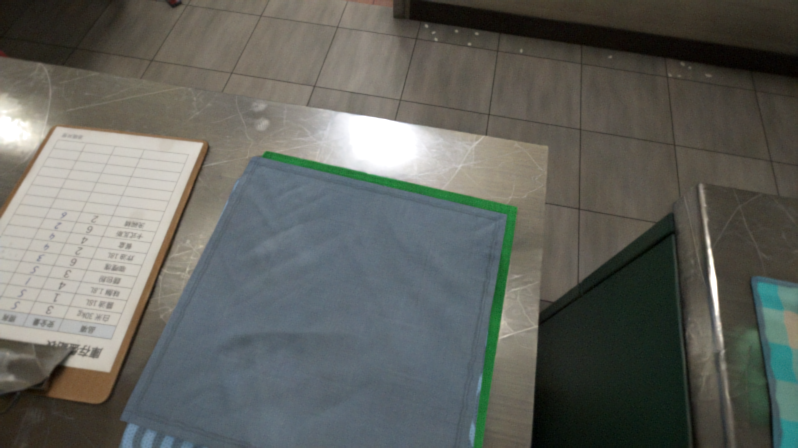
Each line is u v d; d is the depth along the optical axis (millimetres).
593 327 364
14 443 286
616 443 291
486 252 344
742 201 248
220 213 365
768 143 1333
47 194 368
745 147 1325
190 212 365
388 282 332
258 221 354
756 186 1262
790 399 200
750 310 220
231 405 292
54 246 346
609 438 302
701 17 1343
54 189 370
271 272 334
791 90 1432
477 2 1454
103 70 1442
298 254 341
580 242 1175
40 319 320
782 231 240
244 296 326
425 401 294
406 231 351
